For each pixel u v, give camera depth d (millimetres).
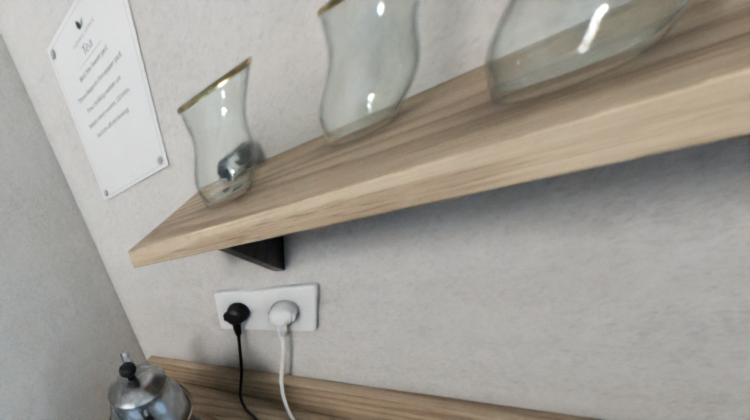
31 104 459
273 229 197
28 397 572
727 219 177
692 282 198
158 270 529
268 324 440
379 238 291
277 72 259
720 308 198
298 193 186
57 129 462
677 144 96
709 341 209
